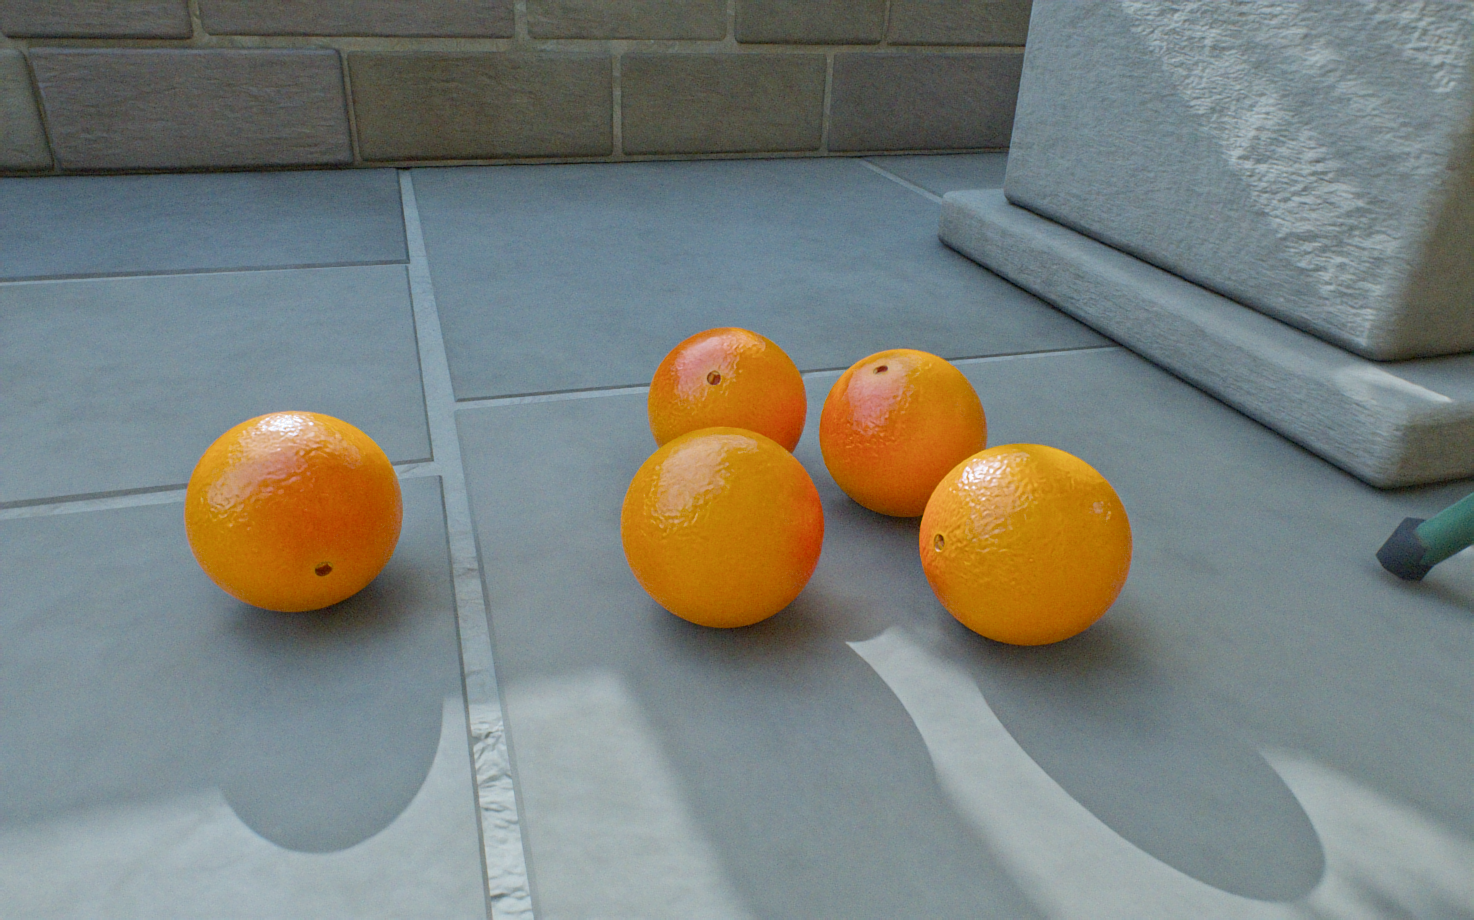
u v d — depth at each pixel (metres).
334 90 1.093
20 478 0.497
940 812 0.326
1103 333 0.726
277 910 0.286
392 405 0.589
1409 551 0.439
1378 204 0.538
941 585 0.386
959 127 1.336
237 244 0.862
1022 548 0.360
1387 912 0.297
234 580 0.373
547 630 0.404
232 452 0.374
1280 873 0.308
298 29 1.062
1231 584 0.450
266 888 0.292
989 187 1.174
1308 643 0.413
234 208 0.968
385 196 1.032
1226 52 0.625
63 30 1.000
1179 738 0.360
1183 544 0.479
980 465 0.384
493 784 0.333
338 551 0.377
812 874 0.302
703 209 1.034
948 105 1.317
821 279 0.836
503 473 0.519
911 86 1.290
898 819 0.323
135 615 0.403
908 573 0.449
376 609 0.413
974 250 0.875
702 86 1.212
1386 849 0.318
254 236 0.886
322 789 0.326
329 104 1.098
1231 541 0.483
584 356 0.667
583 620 0.411
